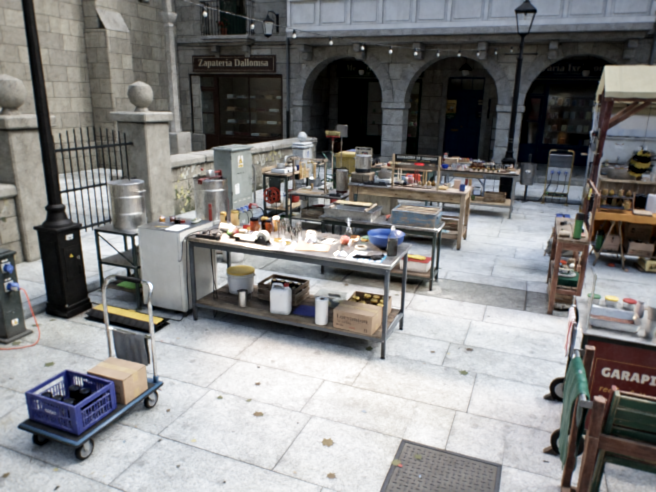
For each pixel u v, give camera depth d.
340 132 11.135
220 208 6.575
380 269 4.110
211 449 3.159
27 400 3.047
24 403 3.581
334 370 4.107
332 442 3.244
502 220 9.426
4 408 3.520
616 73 6.274
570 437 2.787
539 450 3.219
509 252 7.436
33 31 4.352
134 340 3.506
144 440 3.228
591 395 3.047
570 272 5.410
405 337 4.707
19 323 4.525
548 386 3.947
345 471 3.000
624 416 2.194
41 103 4.505
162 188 8.283
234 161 7.361
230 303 4.875
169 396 3.704
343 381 3.951
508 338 4.733
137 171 8.035
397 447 3.217
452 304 5.493
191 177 9.075
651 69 6.209
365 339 4.649
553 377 4.078
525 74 13.062
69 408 2.919
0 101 5.873
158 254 4.900
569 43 12.532
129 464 3.016
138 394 3.375
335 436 3.308
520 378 4.053
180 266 4.835
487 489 2.890
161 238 4.835
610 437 2.236
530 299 5.682
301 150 9.665
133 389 3.323
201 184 6.422
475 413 3.584
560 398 3.735
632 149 10.342
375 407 3.629
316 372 4.071
